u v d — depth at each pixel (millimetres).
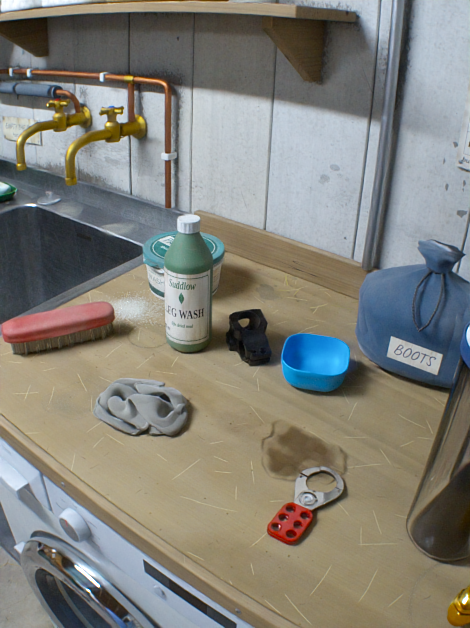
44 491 794
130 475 673
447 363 793
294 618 511
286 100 1000
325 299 1060
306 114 988
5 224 1442
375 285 839
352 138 953
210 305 876
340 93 928
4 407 764
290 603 527
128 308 1005
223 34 1016
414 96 848
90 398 794
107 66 1239
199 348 895
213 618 625
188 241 814
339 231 1051
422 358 798
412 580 546
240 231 1172
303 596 534
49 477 695
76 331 882
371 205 955
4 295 1513
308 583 548
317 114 974
